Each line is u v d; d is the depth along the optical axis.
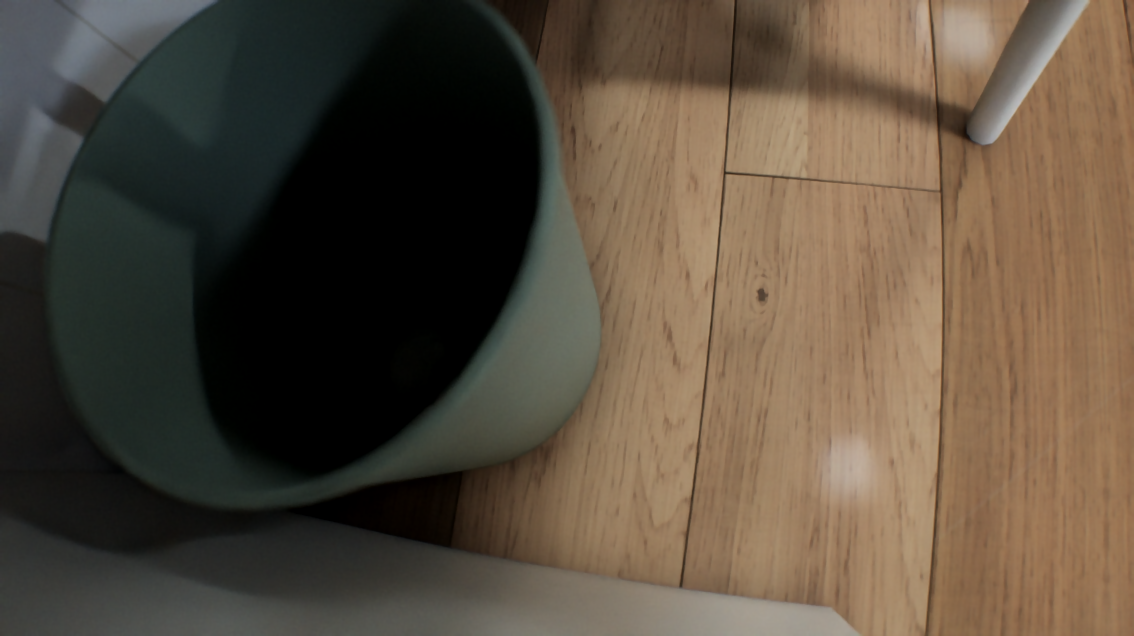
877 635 0.372
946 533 0.380
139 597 0.203
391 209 0.455
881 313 0.423
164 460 0.227
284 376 0.384
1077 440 0.378
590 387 0.446
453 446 0.254
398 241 0.490
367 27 0.293
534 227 0.208
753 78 0.484
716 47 0.497
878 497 0.394
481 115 0.344
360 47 0.308
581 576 0.398
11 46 0.369
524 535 0.427
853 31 0.480
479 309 0.469
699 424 0.427
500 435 0.304
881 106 0.460
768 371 0.427
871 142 0.454
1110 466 0.370
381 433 0.448
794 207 0.452
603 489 0.426
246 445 0.291
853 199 0.446
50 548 0.234
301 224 0.401
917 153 0.446
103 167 0.268
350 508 0.453
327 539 0.380
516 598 0.312
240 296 0.363
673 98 0.491
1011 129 0.438
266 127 0.335
